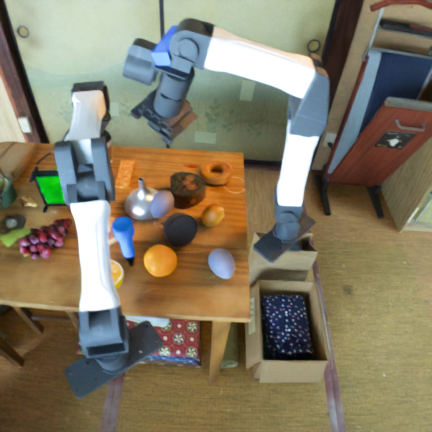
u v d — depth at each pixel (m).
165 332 1.245
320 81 0.533
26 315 1.237
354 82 1.730
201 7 1.490
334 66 1.658
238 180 1.044
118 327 0.566
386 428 1.184
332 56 1.620
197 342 1.240
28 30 1.593
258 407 1.233
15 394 1.197
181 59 0.524
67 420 1.154
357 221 1.911
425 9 1.419
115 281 0.733
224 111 1.911
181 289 0.781
